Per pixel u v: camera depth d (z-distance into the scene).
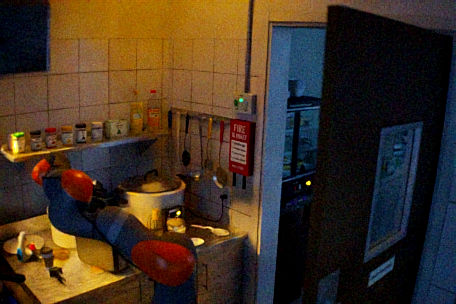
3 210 2.232
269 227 2.604
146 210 2.458
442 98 1.668
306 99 3.242
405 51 1.325
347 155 1.200
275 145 2.457
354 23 1.073
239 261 2.672
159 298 1.570
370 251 1.500
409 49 1.344
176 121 2.889
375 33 1.162
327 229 1.219
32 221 2.363
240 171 2.504
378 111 1.276
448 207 1.773
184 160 2.841
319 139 1.139
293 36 3.688
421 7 1.662
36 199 2.376
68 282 1.924
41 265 2.046
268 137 2.395
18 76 2.113
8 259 2.064
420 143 1.589
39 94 2.234
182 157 2.833
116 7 2.434
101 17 2.382
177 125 2.808
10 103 2.119
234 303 2.740
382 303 1.710
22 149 2.061
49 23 1.291
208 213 2.849
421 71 1.453
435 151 1.738
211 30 2.504
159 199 2.457
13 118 2.155
